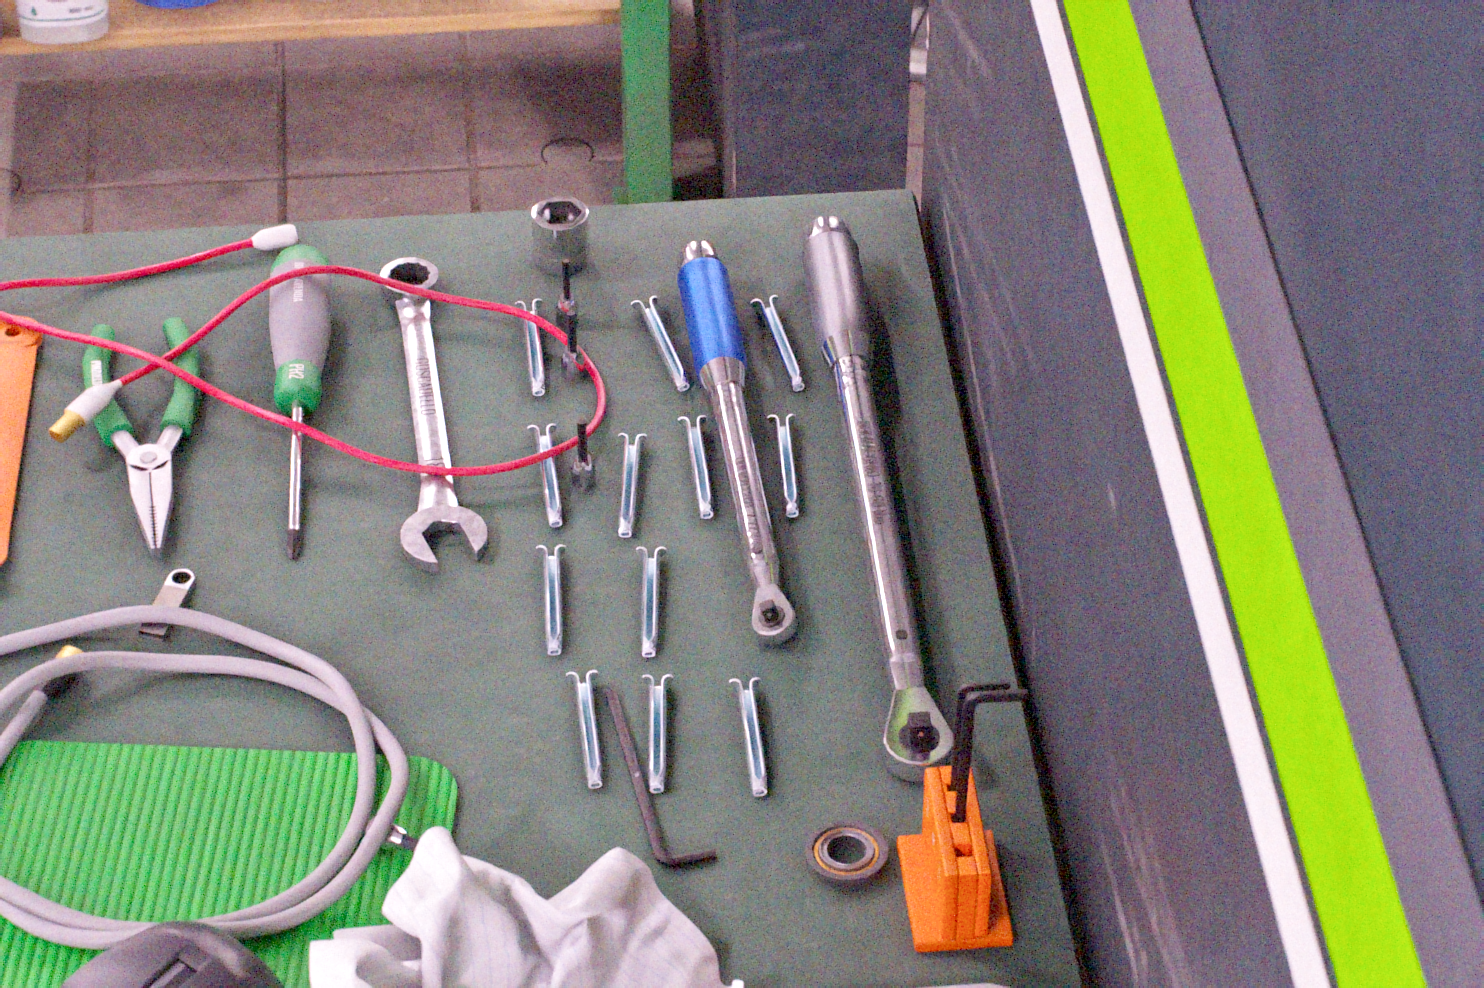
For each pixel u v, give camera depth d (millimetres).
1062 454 1587
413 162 3444
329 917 1596
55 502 1794
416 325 1884
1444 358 972
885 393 1857
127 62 3558
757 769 1665
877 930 1596
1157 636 1395
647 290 1916
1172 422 1341
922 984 1574
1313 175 1105
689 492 1802
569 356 1855
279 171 3435
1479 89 925
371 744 1661
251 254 1936
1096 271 1478
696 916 1602
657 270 1928
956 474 1813
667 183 3348
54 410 1844
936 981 1575
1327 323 1099
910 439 1831
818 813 1646
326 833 1632
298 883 1601
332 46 3579
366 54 3570
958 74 1831
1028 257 1647
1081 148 1495
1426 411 994
